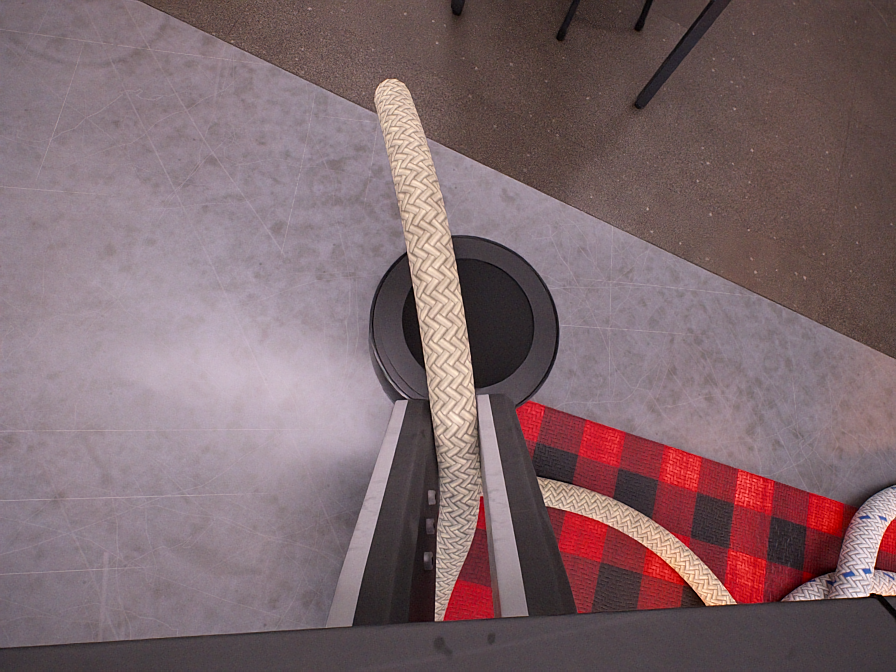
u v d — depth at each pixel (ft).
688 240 3.569
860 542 0.550
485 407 0.286
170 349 0.480
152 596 0.433
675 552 0.509
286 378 0.499
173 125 0.529
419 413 0.284
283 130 0.557
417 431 0.260
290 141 0.556
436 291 0.264
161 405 0.467
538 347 0.412
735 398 0.616
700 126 3.840
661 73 3.357
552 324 0.420
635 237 0.635
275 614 0.451
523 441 0.248
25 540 0.421
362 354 0.522
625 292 0.613
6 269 0.463
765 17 4.293
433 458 0.285
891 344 3.793
